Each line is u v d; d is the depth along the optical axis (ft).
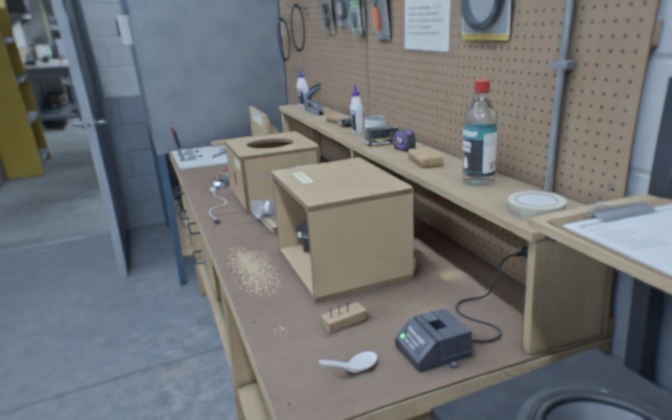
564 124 3.728
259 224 6.006
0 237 13.734
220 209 6.549
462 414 2.358
